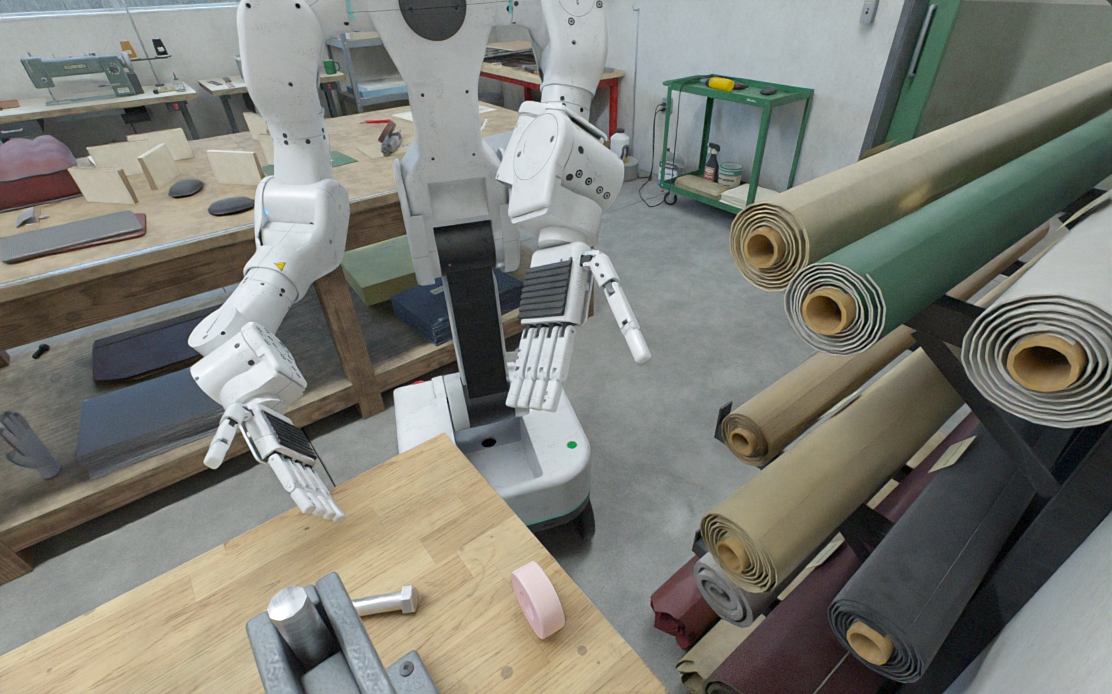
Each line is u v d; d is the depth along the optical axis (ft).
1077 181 2.346
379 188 5.772
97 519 5.745
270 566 2.007
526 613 1.798
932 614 1.910
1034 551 2.000
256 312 2.568
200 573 1.988
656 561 5.245
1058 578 1.839
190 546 5.459
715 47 11.885
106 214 5.144
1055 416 1.417
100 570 5.256
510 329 7.859
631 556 5.294
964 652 2.410
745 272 2.107
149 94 12.035
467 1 2.688
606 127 15.524
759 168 10.463
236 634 1.804
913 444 2.661
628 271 10.146
